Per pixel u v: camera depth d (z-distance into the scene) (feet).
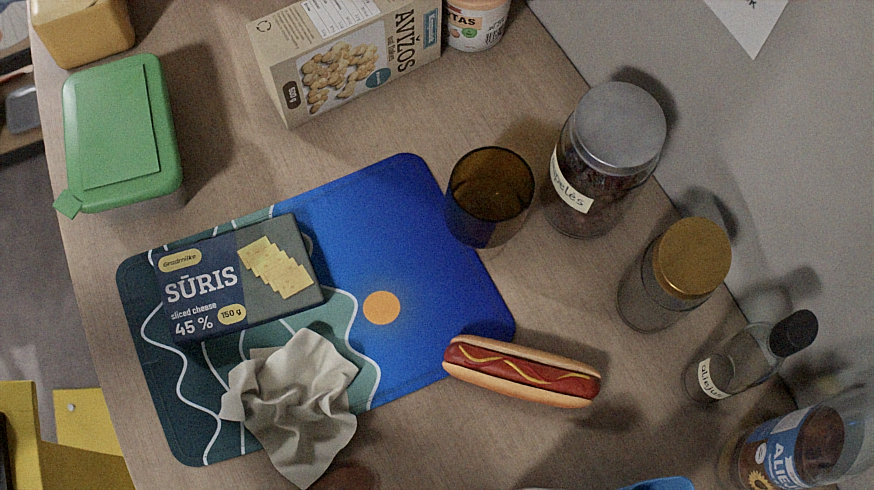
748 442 1.208
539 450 1.518
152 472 1.587
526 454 1.517
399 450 1.589
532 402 1.626
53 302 4.857
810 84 1.232
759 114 1.447
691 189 1.850
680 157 1.873
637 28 1.920
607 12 2.064
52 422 4.137
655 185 2.022
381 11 2.167
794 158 1.336
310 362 1.781
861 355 1.091
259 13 2.745
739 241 1.637
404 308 1.888
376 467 1.560
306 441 1.632
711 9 1.523
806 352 1.339
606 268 1.868
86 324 1.938
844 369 1.159
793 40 1.261
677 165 1.901
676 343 1.647
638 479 1.378
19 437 1.927
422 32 2.330
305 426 1.664
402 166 2.217
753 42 1.392
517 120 2.277
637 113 1.682
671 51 1.778
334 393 1.679
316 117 2.392
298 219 2.133
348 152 2.284
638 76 1.996
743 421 1.402
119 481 2.796
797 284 1.375
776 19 1.288
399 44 2.312
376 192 2.166
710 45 1.588
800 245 1.351
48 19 2.417
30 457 1.872
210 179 2.272
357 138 2.316
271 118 2.411
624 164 1.591
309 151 2.304
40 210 5.454
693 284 1.422
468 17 2.323
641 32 1.905
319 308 1.921
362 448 1.606
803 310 1.101
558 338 1.747
